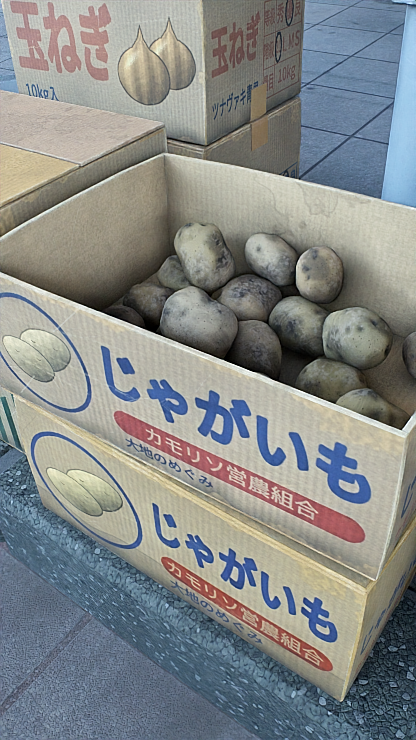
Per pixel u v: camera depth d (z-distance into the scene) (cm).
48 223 64.5
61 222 66.0
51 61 102.5
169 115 95.2
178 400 49.6
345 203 65.8
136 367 50.4
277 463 47.1
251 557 55.3
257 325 64.4
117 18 90.8
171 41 87.9
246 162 104.7
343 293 72.2
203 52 86.2
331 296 67.1
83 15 93.9
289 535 51.6
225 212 75.5
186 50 87.4
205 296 61.2
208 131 93.7
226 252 70.2
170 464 55.9
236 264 79.0
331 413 41.4
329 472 44.4
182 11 84.4
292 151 116.3
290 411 43.2
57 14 96.5
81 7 93.3
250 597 59.5
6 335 60.2
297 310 66.9
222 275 69.9
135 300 69.6
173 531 61.6
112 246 74.2
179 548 62.9
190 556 62.4
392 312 69.8
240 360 61.8
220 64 90.2
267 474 48.5
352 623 51.7
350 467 43.1
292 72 108.2
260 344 62.6
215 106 92.9
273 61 101.8
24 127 82.5
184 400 49.2
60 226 66.1
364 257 68.1
